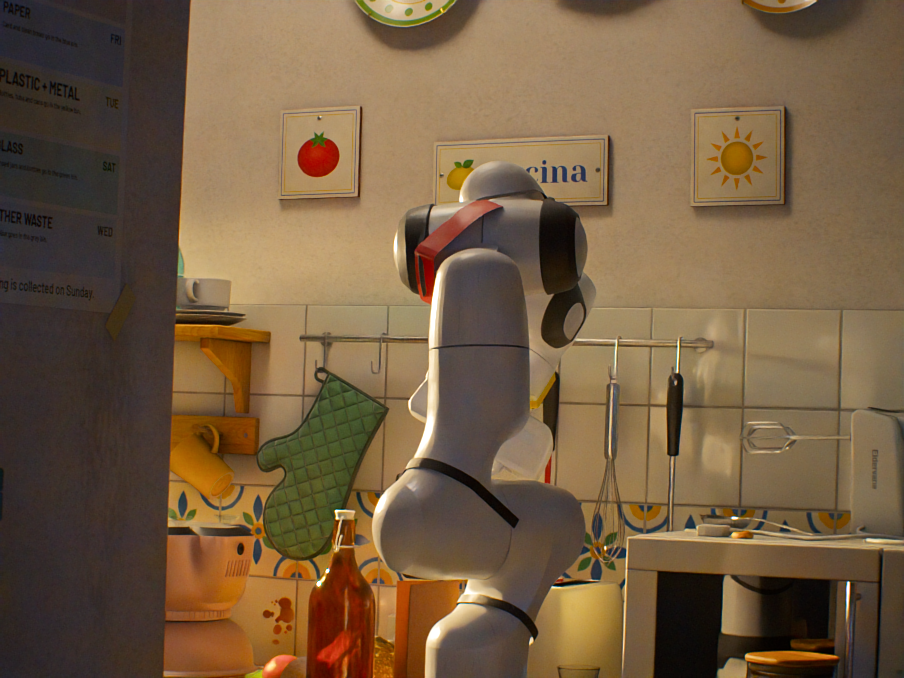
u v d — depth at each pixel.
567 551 2.317
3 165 1.416
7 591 1.429
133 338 1.572
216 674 2.975
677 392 3.176
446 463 2.249
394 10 3.466
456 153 3.415
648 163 3.292
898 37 3.139
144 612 1.589
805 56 3.197
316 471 3.409
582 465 3.299
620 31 3.322
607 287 3.309
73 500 1.502
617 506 3.200
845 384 3.136
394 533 2.220
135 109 1.569
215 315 3.423
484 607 2.291
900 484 2.922
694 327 3.237
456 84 3.433
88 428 1.519
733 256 3.228
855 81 3.163
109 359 1.543
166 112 1.609
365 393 3.395
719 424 3.212
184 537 2.984
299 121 3.536
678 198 3.269
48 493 1.473
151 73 1.588
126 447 1.565
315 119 3.524
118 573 1.556
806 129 3.191
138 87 1.572
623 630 3.087
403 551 2.218
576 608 2.914
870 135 3.150
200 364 3.588
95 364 1.526
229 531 3.016
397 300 3.455
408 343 3.431
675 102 3.279
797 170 3.194
